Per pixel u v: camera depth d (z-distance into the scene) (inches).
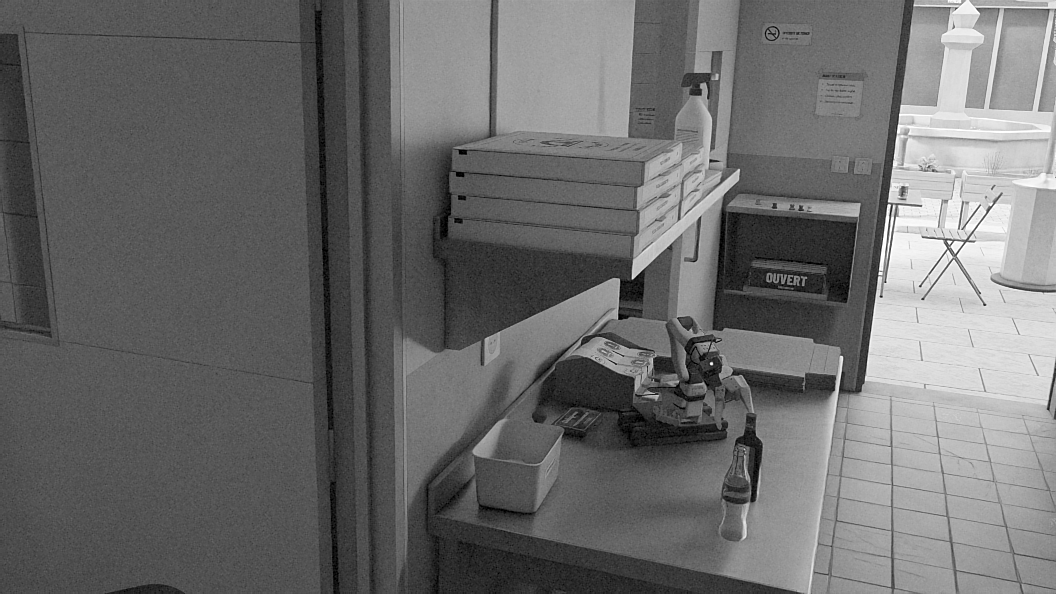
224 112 59.60
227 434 65.96
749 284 186.20
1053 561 134.16
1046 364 217.22
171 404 67.05
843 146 185.96
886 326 242.65
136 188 63.42
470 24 67.41
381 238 60.29
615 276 61.78
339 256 61.69
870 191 186.29
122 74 61.55
